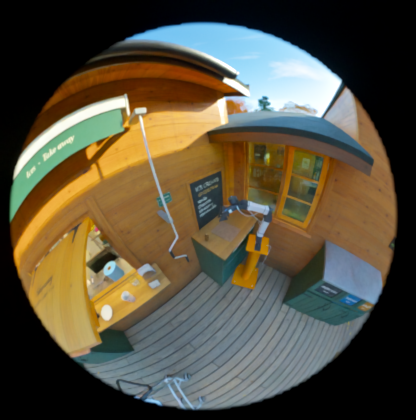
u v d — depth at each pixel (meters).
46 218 0.213
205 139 0.931
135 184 0.667
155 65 0.188
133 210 0.720
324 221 0.728
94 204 0.480
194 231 1.315
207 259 1.313
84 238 0.329
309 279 0.766
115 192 0.581
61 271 0.170
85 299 0.133
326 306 0.465
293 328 0.699
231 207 0.900
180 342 0.879
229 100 6.176
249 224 1.307
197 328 1.063
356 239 0.398
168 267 1.202
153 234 0.918
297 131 0.411
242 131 0.694
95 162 0.413
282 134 0.508
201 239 1.230
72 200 0.364
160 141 0.663
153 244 0.951
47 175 0.167
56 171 0.218
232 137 0.791
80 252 0.263
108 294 0.684
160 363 0.535
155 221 0.892
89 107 0.163
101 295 0.656
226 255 1.019
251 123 0.682
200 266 1.755
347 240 0.511
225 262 1.258
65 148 0.170
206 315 1.222
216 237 1.224
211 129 0.900
